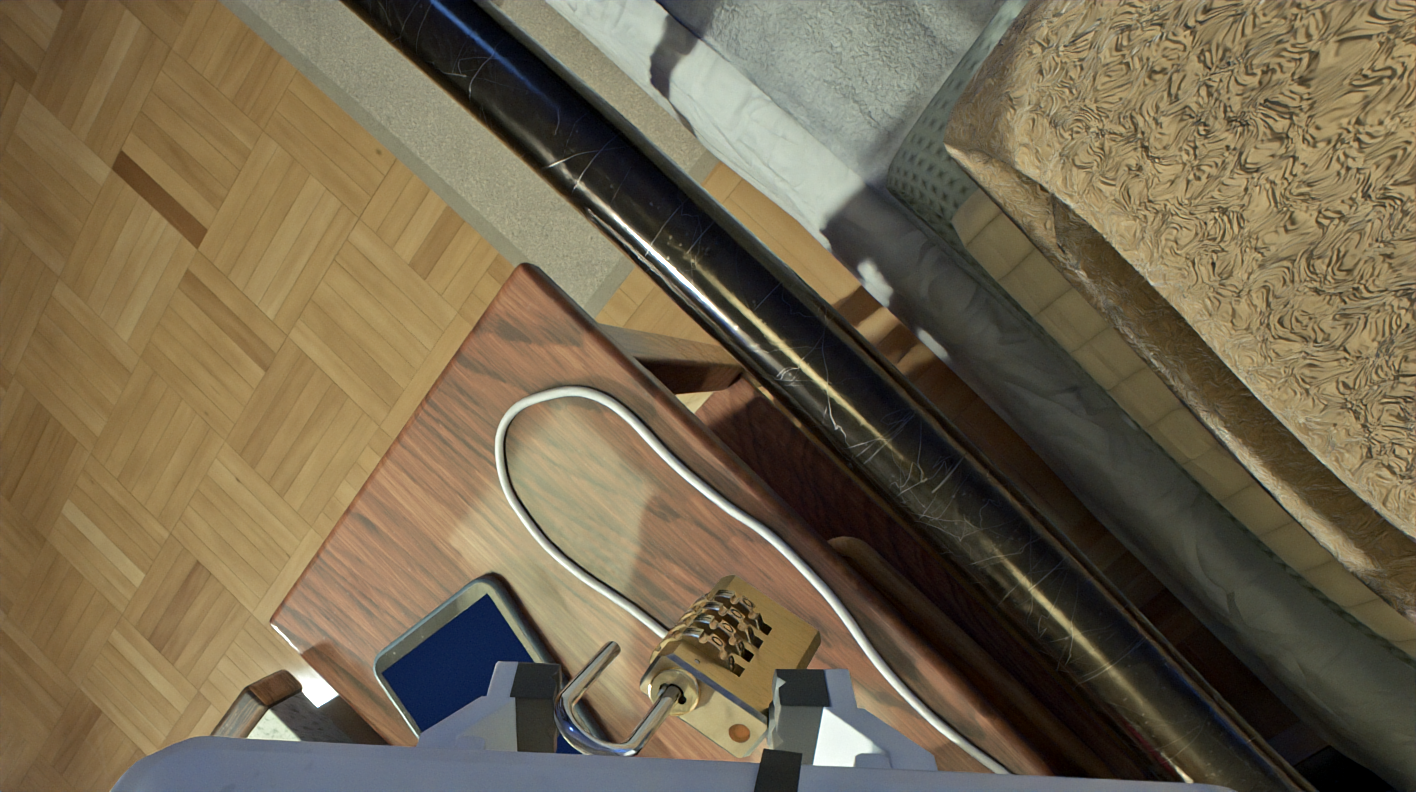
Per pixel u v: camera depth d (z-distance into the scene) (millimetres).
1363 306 284
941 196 425
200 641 1390
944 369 941
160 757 191
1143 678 319
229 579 1337
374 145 1074
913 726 371
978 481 321
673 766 176
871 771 170
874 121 450
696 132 603
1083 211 300
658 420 369
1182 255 291
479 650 418
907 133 446
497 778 178
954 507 324
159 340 1256
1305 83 273
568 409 380
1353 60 270
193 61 1116
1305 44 272
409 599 433
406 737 458
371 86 1048
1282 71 274
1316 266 282
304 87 1080
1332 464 301
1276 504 378
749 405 772
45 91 1198
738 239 326
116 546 1391
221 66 1106
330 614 451
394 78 1036
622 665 406
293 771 185
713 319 337
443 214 1072
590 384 374
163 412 1289
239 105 1114
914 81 437
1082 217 301
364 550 434
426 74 351
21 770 1617
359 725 521
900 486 330
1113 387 395
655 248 334
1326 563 381
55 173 1231
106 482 1360
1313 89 273
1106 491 498
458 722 207
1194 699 317
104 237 1236
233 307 1202
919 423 322
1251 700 930
